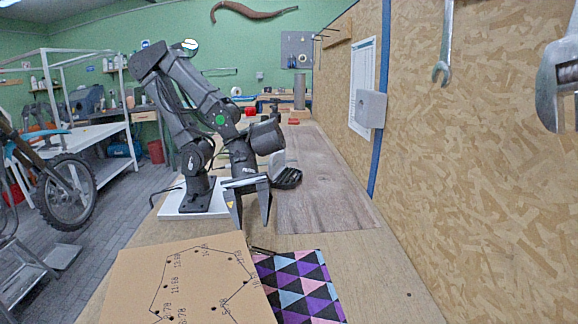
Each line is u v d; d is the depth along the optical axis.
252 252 0.419
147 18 2.534
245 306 0.224
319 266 0.387
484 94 0.215
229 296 0.235
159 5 2.481
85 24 2.377
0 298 0.698
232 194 0.454
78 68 2.646
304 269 0.381
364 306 0.304
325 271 0.376
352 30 0.680
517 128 0.172
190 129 0.480
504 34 0.167
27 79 2.081
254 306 0.225
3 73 1.696
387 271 0.367
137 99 2.815
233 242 0.324
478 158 0.236
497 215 0.201
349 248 0.430
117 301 0.199
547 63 0.095
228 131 0.470
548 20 0.116
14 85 1.886
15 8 1.471
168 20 2.600
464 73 0.244
